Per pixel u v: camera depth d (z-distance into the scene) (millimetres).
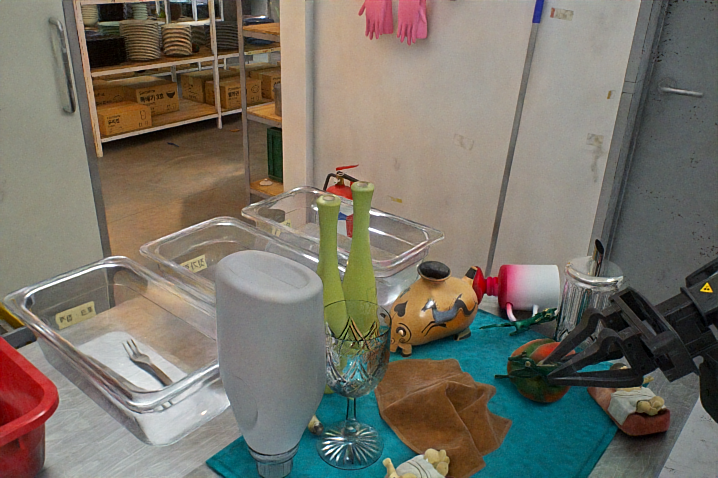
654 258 2110
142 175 3939
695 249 2015
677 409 791
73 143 1919
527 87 2096
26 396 674
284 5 2622
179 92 6066
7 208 1823
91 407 764
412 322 847
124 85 4635
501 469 686
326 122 2746
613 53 1886
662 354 511
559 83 2021
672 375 513
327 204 683
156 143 4555
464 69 2227
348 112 2645
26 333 1510
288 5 2608
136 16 5842
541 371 593
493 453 708
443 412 709
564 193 2129
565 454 709
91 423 739
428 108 2378
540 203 2199
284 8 2627
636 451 722
